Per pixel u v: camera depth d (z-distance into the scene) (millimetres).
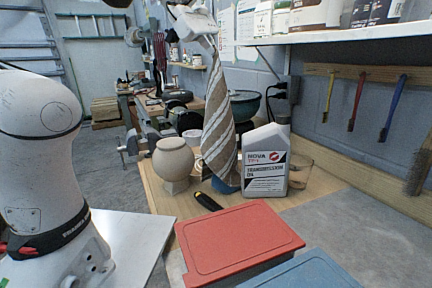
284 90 907
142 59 3873
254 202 538
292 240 428
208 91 634
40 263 363
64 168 361
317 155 852
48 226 366
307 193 718
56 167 341
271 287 348
